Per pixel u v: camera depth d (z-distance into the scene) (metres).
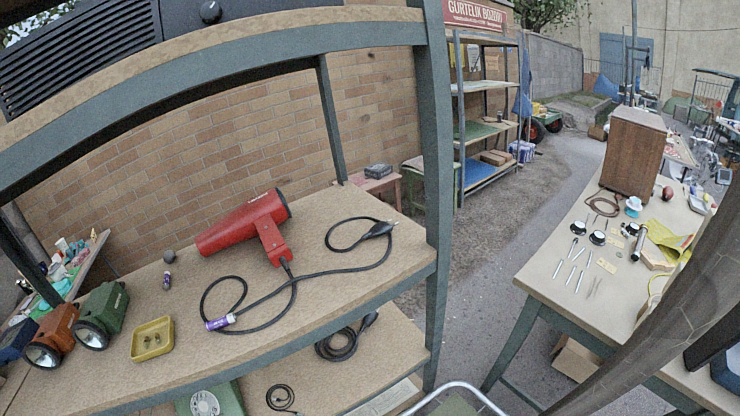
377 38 0.219
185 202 1.372
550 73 5.589
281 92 1.481
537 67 5.073
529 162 2.693
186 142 1.262
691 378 0.143
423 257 0.387
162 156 1.199
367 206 0.545
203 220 1.478
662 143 0.442
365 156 1.996
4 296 0.398
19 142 0.071
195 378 0.235
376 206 0.539
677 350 0.127
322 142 1.763
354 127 1.853
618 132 0.587
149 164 1.162
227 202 1.537
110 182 1.026
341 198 0.592
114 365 0.212
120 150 1.018
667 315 0.145
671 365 0.180
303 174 1.773
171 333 0.276
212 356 0.258
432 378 0.680
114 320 0.269
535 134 3.092
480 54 2.276
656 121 0.517
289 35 0.178
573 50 6.328
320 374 0.554
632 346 0.197
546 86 5.627
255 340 0.284
